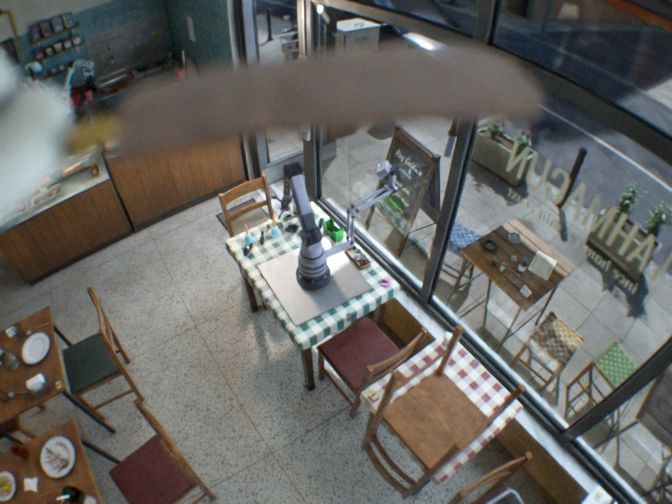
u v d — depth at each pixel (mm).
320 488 2198
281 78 325
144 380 2662
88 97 4047
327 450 2379
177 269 3424
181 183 3729
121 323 3000
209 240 3679
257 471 2261
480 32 1325
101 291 3222
